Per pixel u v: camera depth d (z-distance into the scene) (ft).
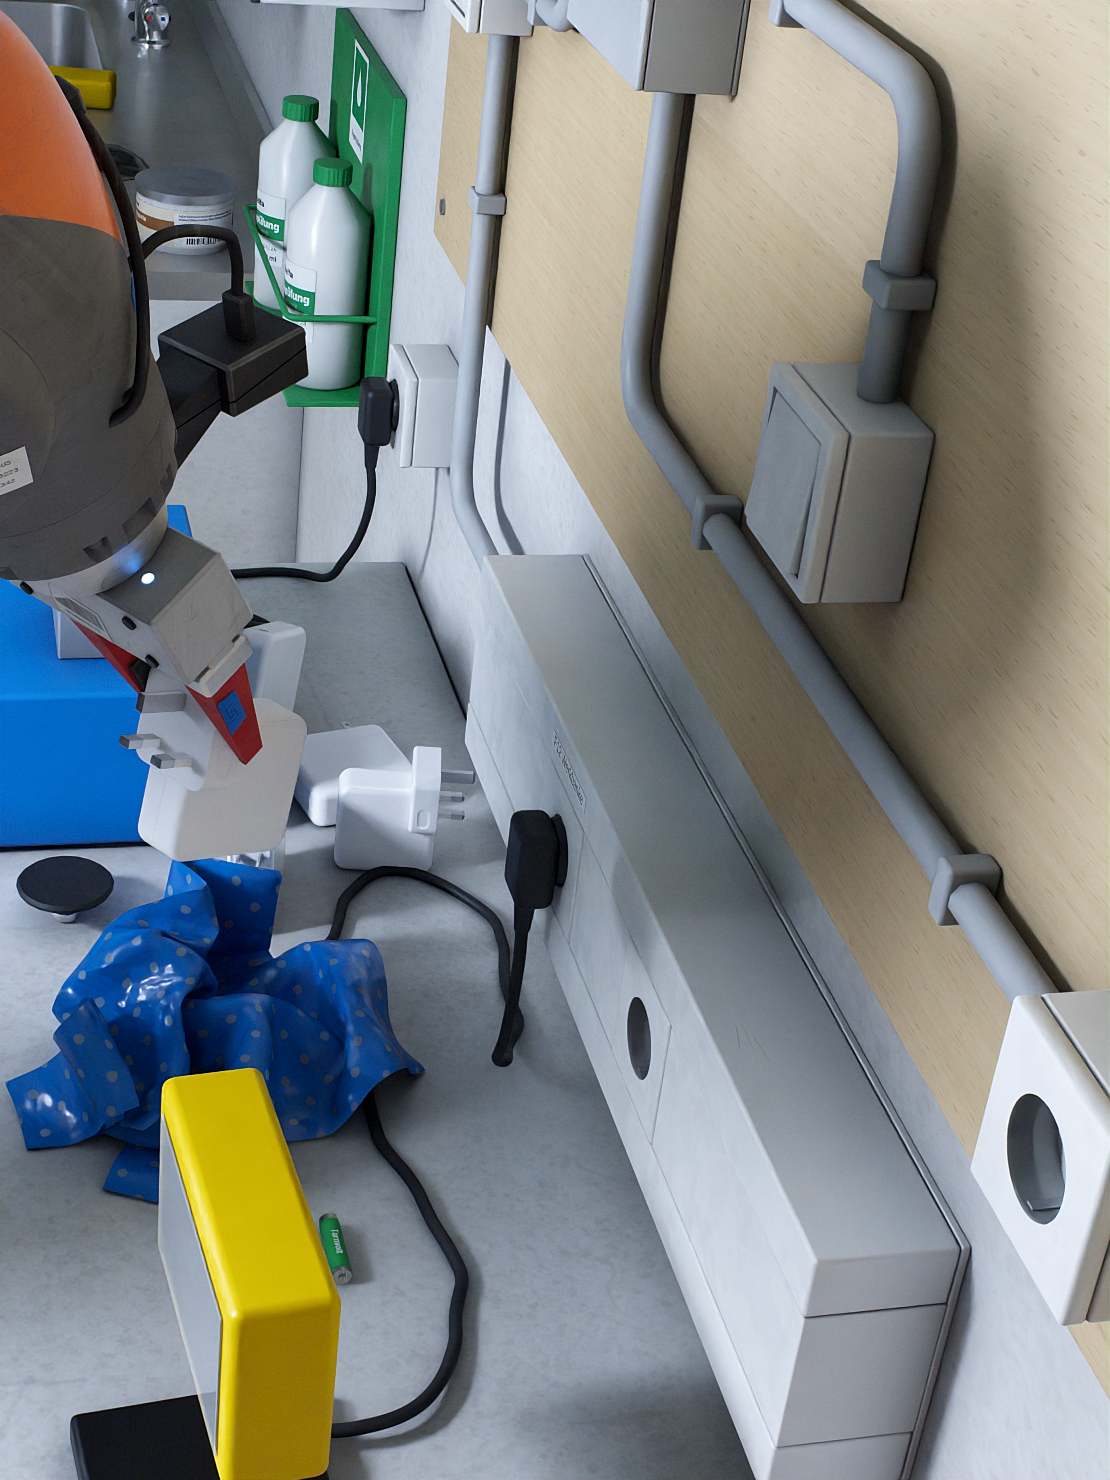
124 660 3.177
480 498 5.414
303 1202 3.060
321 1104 4.272
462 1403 3.691
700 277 3.634
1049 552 2.517
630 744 3.900
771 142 3.310
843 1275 2.869
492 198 4.826
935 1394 3.022
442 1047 4.478
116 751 4.810
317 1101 4.276
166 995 4.153
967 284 2.697
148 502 2.742
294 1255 2.968
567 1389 3.741
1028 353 2.551
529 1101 4.364
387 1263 3.948
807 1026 3.265
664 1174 3.449
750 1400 3.092
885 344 2.817
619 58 3.472
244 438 7.978
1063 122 2.455
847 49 2.867
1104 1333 2.446
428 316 5.923
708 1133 3.241
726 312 3.520
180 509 5.525
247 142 8.850
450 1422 3.653
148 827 3.230
